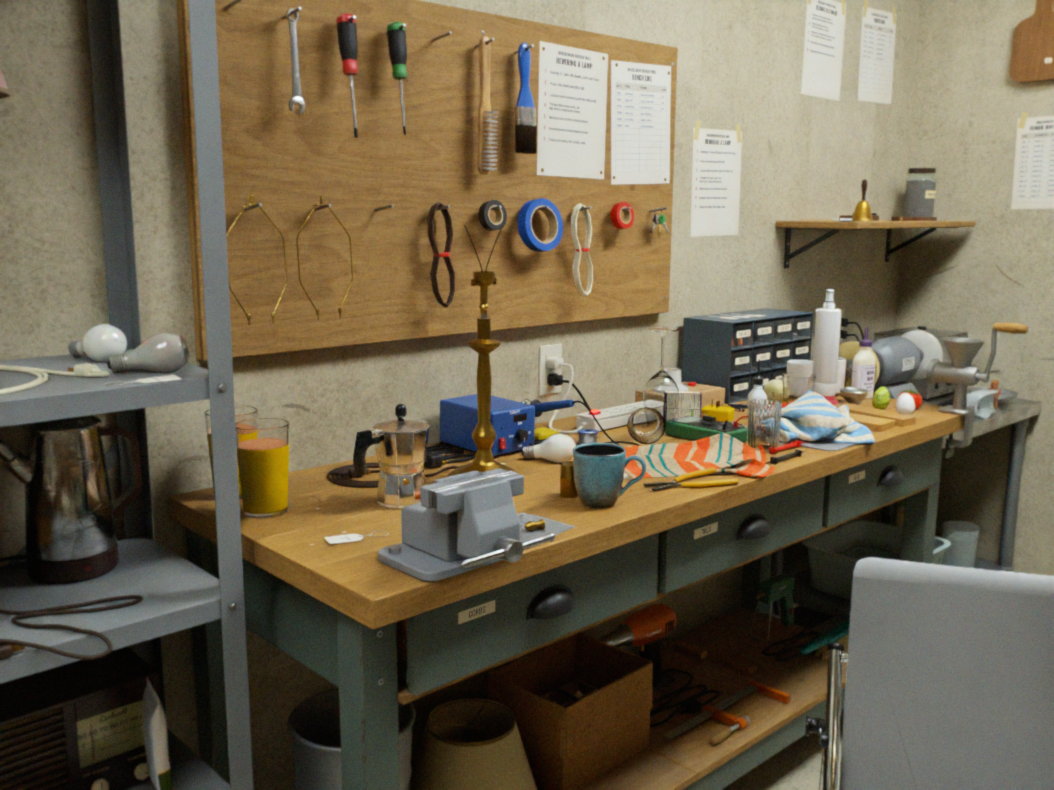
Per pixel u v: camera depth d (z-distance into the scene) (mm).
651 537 1682
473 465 1775
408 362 2015
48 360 1479
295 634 1488
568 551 1487
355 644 1327
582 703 1976
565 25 2182
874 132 3165
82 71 1510
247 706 1453
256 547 1464
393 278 1924
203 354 1678
